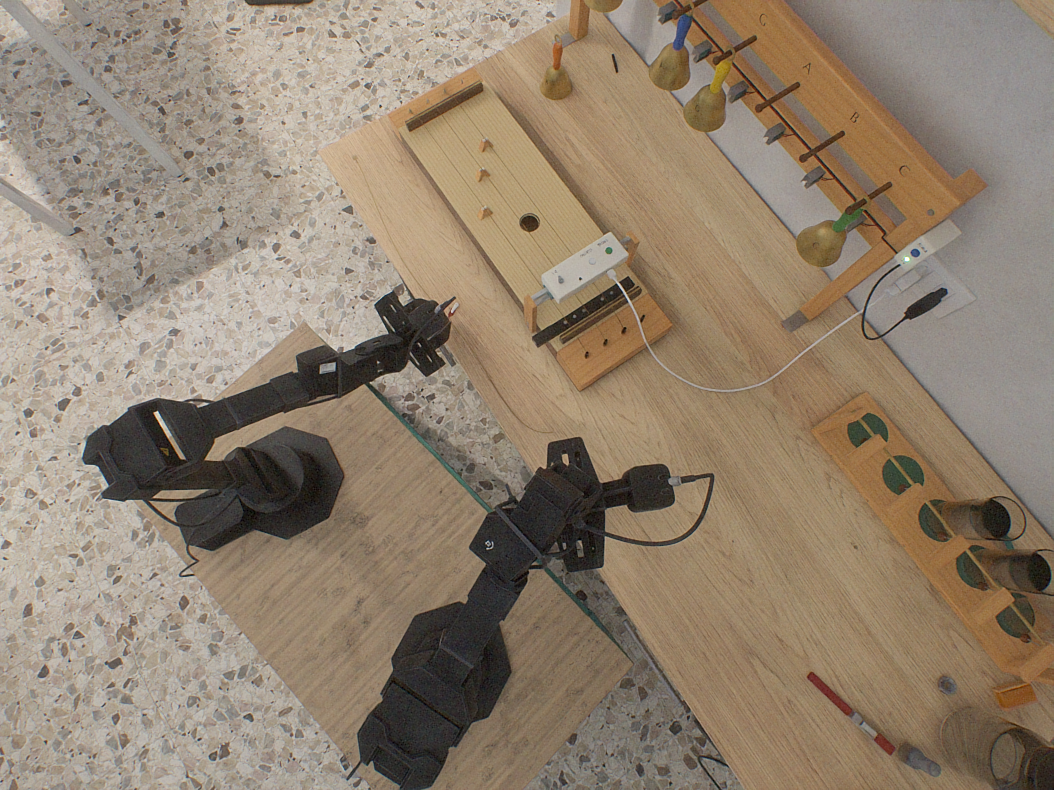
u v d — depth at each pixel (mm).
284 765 1579
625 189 1141
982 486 1007
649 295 1028
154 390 1825
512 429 1028
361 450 1132
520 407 1037
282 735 1597
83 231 1953
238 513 1050
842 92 724
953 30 692
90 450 683
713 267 1102
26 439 1787
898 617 956
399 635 1053
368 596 1068
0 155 2021
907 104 791
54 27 2148
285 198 1984
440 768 604
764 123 910
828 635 949
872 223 839
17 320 1878
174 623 1664
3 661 1639
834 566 975
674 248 1111
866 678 934
